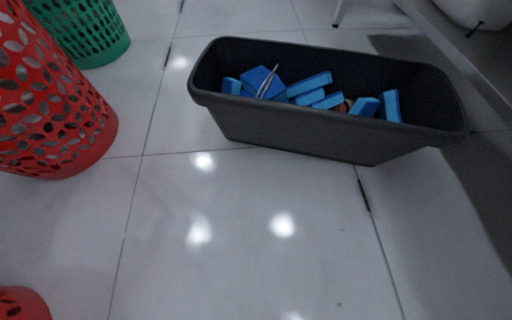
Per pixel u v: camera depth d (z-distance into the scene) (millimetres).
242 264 357
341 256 359
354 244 368
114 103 569
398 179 432
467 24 351
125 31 689
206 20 799
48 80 357
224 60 424
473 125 504
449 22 376
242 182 437
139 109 554
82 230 390
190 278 347
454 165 445
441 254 353
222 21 791
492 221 379
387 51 672
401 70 356
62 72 339
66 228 392
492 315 301
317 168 450
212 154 474
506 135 486
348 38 714
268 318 315
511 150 463
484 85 291
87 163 449
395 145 326
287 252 365
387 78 378
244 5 860
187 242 377
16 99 271
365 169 446
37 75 290
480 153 460
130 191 431
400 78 370
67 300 329
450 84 307
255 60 417
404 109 402
